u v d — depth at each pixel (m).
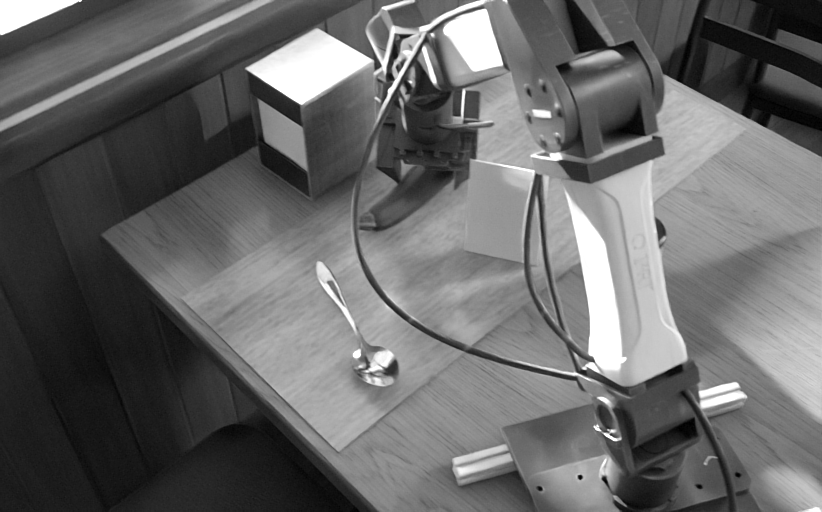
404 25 0.987
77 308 1.290
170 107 1.219
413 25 0.989
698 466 0.887
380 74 1.294
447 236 1.143
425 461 0.935
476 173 1.044
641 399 0.770
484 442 0.949
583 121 0.693
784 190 1.196
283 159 1.183
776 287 1.086
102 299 1.314
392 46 0.979
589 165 0.702
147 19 1.150
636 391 0.768
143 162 1.236
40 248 1.191
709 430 0.768
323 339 1.038
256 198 1.195
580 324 1.051
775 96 1.791
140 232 1.156
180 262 1.121
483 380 1.001
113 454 1.511
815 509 0.873
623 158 0.713
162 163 1.259
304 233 1.149
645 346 0.765
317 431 0.957
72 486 1.482
